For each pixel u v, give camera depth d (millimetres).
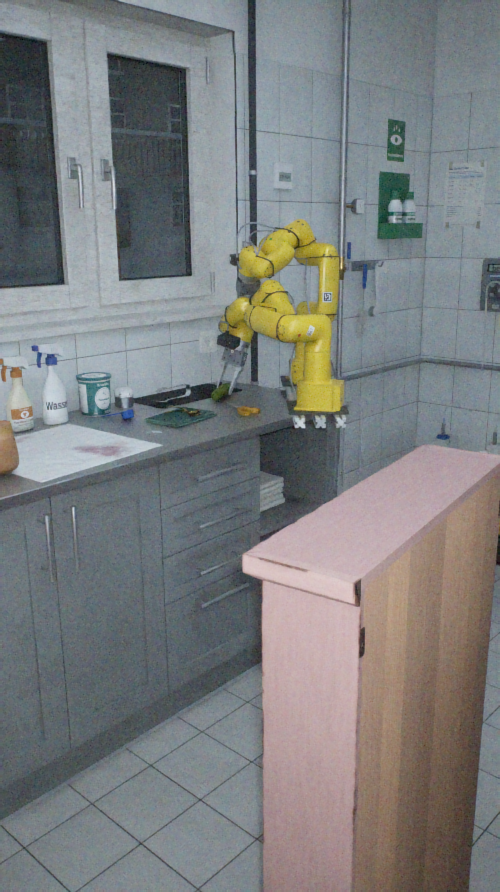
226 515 2229
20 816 1978
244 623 2456
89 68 2442
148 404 2552
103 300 2638
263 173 2952
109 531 1974
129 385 2647
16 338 2263
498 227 3638
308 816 1096
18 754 1876
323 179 3224
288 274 3164
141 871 1804
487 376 3829
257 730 2309
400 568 1062
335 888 1098
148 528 2062
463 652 1394
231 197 2896
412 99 3603
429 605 1192
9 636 1804
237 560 2364
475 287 3777
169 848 1870
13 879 1785
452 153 3719
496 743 2239
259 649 2636
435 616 1225
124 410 2485
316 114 3119
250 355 3079
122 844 1884
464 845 1616
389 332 3807
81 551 1918
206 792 2056
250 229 2885
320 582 967
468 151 3663
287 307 2413
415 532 1094
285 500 2755
